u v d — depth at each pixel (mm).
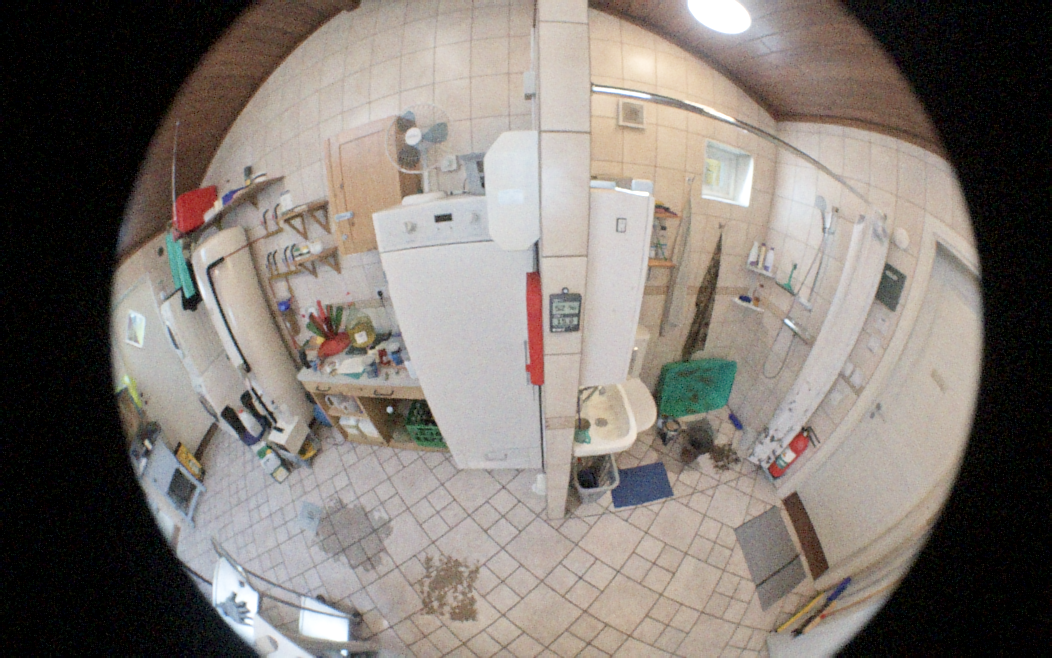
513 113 1122
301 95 761
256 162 896
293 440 1338
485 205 831
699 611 726
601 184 640
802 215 1120
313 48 563
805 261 1174
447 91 1009
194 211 602
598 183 638
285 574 594
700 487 1475
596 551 1198
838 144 623
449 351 1135
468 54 896
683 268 1572
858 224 602
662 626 705
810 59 315
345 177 964
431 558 1106
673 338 1964
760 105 992
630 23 796
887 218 457
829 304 1005
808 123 778
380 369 1391
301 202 1179
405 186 1092
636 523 1331
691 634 602
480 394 1283
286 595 448
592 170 1316
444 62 904
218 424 1270
